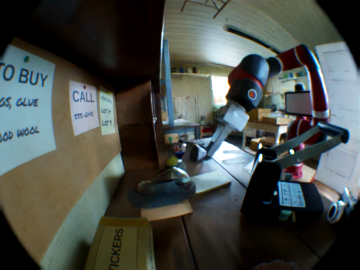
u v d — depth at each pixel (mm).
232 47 2086
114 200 257
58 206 71
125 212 218
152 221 198
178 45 2163
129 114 399
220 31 1511
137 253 88
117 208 227
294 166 422
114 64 211
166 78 855
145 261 76
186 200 229
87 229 116
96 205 185
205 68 3457
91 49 120
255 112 1549
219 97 6430
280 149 194
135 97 390
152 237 151
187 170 429
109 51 150
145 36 135
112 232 117
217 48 2251
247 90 195
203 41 1973
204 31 1578
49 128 88
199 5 865
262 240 98
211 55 2697
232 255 93
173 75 3190
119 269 52
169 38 1835
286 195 150
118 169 378
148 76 356
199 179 344
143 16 86
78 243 71
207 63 3328
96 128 240
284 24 602
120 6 56
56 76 88
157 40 153
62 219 66
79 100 166
